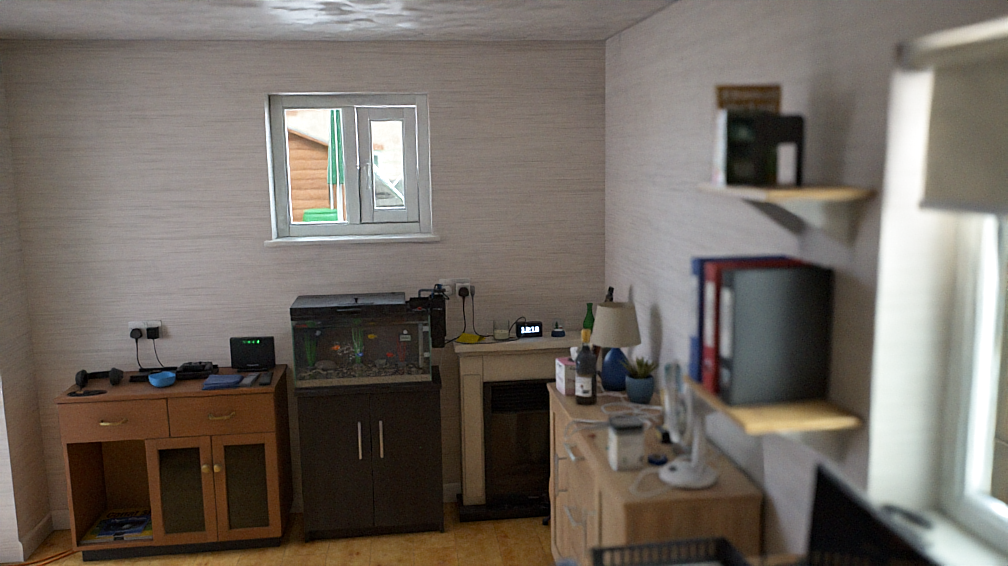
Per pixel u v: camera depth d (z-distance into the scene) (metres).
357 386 3.638
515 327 4.063
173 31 3.397
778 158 2.012
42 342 3.802
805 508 2.085
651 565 2.003
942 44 1.542
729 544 1.994
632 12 3.105
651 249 3.296
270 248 3.861
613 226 3.878
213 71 3.712
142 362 3.870
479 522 3.917
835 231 1.818
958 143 1.547
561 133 3.945
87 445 3.712
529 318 4.065
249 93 3.745
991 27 1.443
